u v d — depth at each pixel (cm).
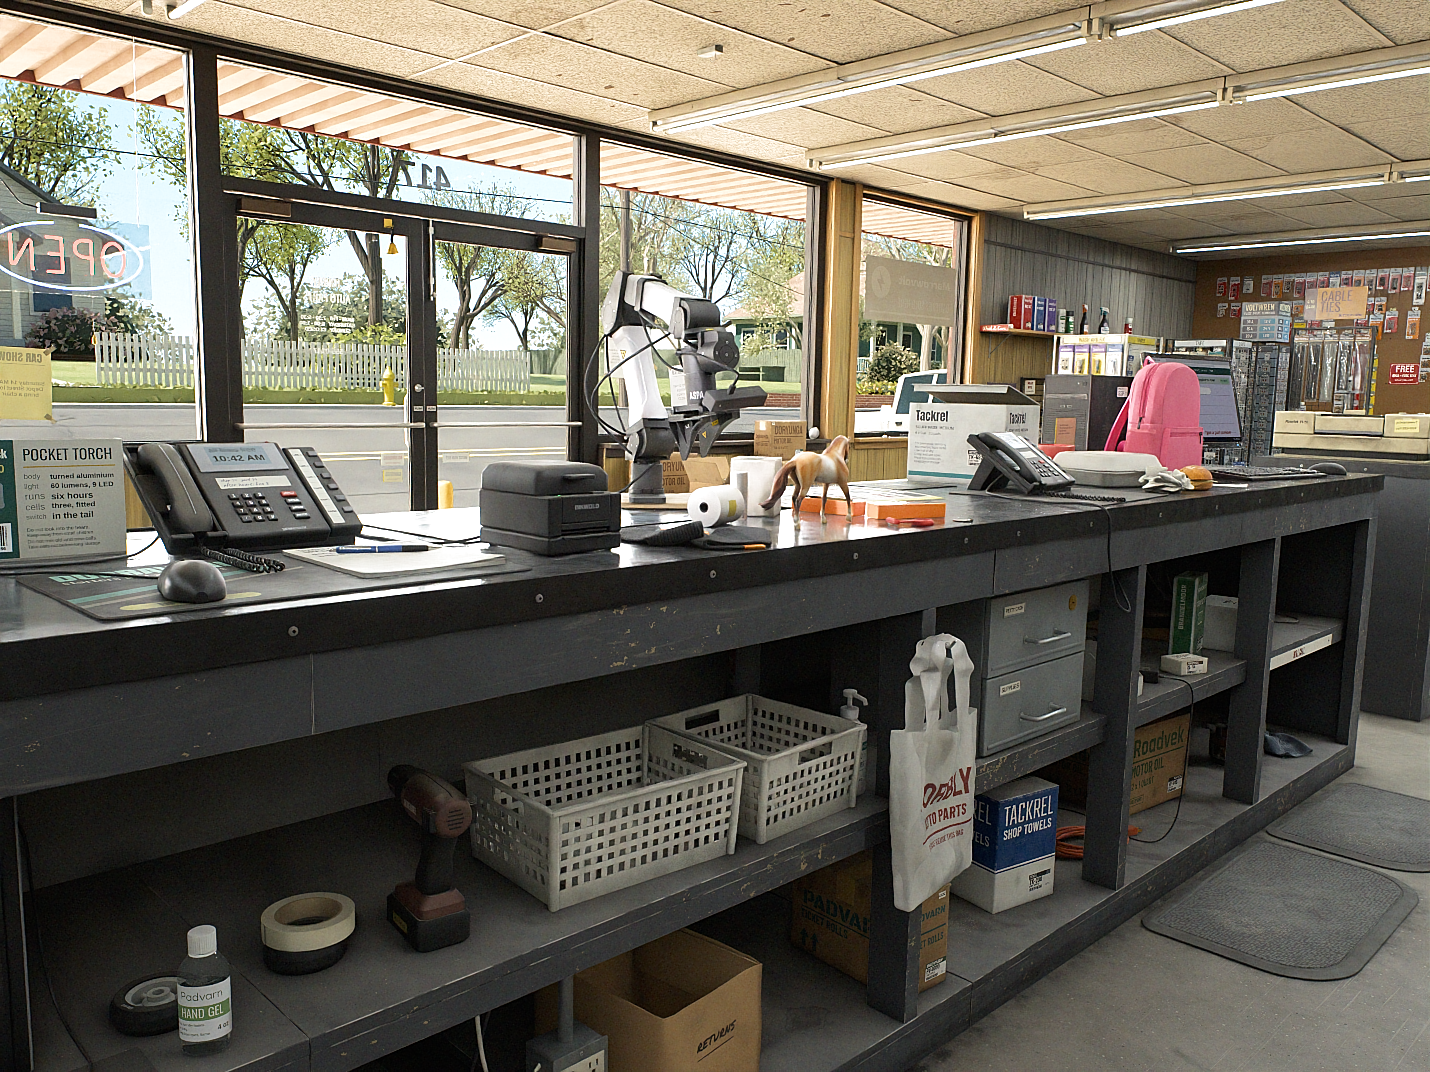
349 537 161.5
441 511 204.7
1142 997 233.7
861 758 203.6
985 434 263.8
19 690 98.2
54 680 100.1
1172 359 359.5
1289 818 333.5
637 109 575.0
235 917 153.2
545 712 226.6
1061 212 813.7
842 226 754.9
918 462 301.8
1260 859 302.8
